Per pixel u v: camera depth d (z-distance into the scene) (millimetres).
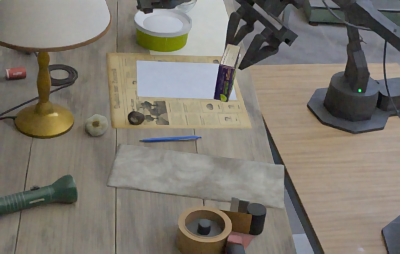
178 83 1991
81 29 1573
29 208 1562
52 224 1530
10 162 1674
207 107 1914
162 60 2078
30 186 1616
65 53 2063
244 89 1997
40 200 1544
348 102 2023
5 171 1648
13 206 1525
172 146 1772
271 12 1436
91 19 1589
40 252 1465
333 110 2055
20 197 1531
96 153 1726
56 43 1552
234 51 1456
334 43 4096
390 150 1971
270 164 1748
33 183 1625
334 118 2050
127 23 2229
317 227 1709
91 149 1737
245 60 1443
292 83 2192
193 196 1633
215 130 1838
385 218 1754
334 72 2263
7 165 1665
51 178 1643
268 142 1819
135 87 1959
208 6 2360
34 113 1777
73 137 1767
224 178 1691
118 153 1729
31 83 1932
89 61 2041
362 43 4125
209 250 1465
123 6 2313
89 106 1873
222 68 1409
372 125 2039
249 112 1913
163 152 1748
